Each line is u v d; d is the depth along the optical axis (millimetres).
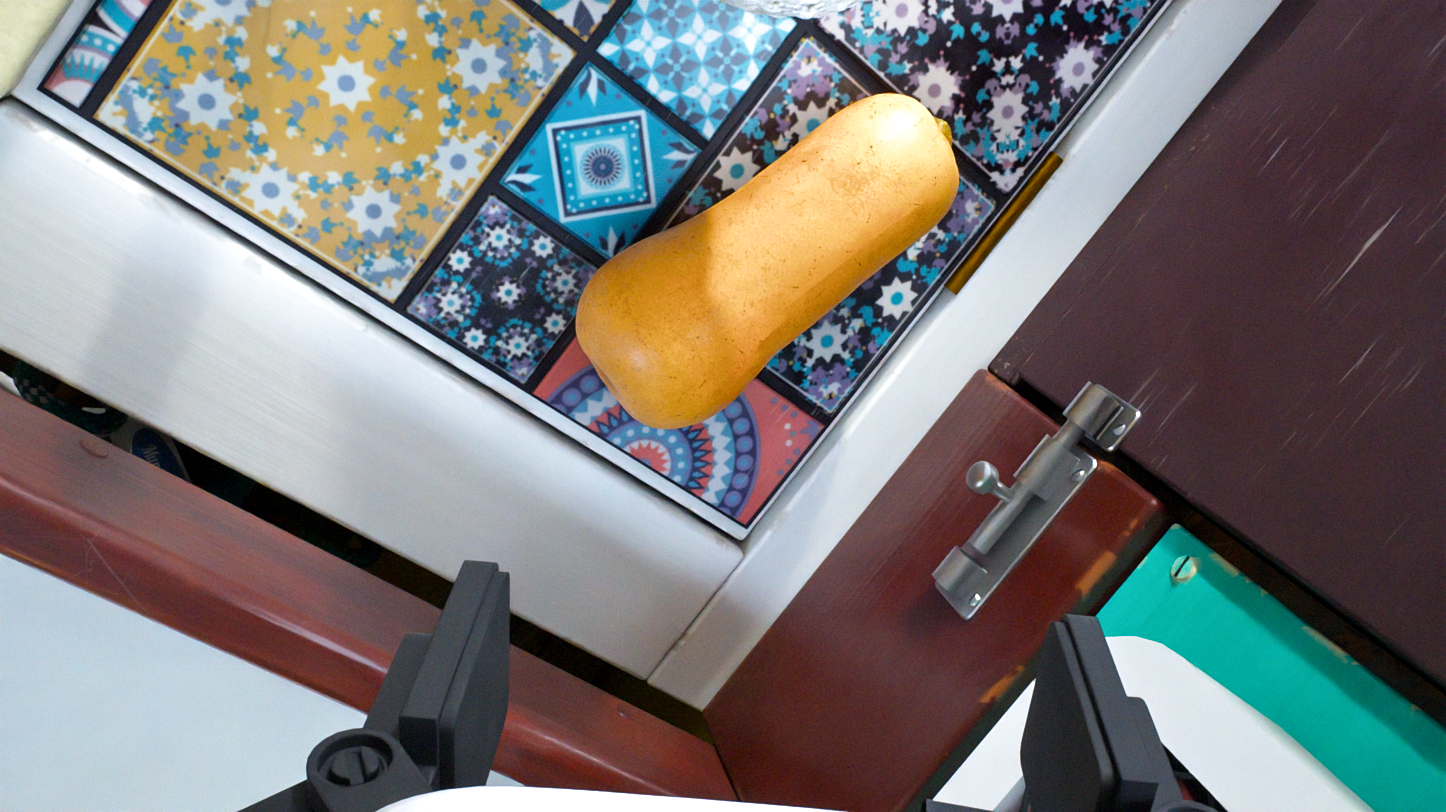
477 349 403
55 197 349
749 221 372
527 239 395
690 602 464
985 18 415
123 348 370
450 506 420
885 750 394
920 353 455
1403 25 389
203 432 386
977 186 438
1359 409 328
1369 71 389
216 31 347
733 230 371
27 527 312
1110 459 411
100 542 320
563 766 389
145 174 358
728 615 471
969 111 426
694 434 439
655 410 373
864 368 450
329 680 353
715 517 458
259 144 361
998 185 440
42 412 347
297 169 366
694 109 396
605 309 366
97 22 337
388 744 165
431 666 176
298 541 384
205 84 351
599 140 391
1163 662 288
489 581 196
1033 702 209
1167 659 287
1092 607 371
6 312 356
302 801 162
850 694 421
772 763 432
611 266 375
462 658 180
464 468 417
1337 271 358
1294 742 291
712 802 141
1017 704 314
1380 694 294
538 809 138
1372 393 327
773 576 471
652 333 361
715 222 375
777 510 466
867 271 389
